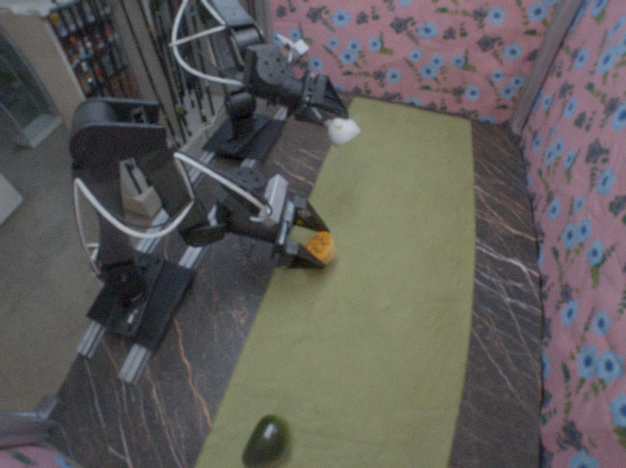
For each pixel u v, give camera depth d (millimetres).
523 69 845
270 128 938
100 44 2644
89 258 444
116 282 516
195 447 481
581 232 538
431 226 761
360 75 1066
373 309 640
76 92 1185
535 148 834
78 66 2694
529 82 830
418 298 651
